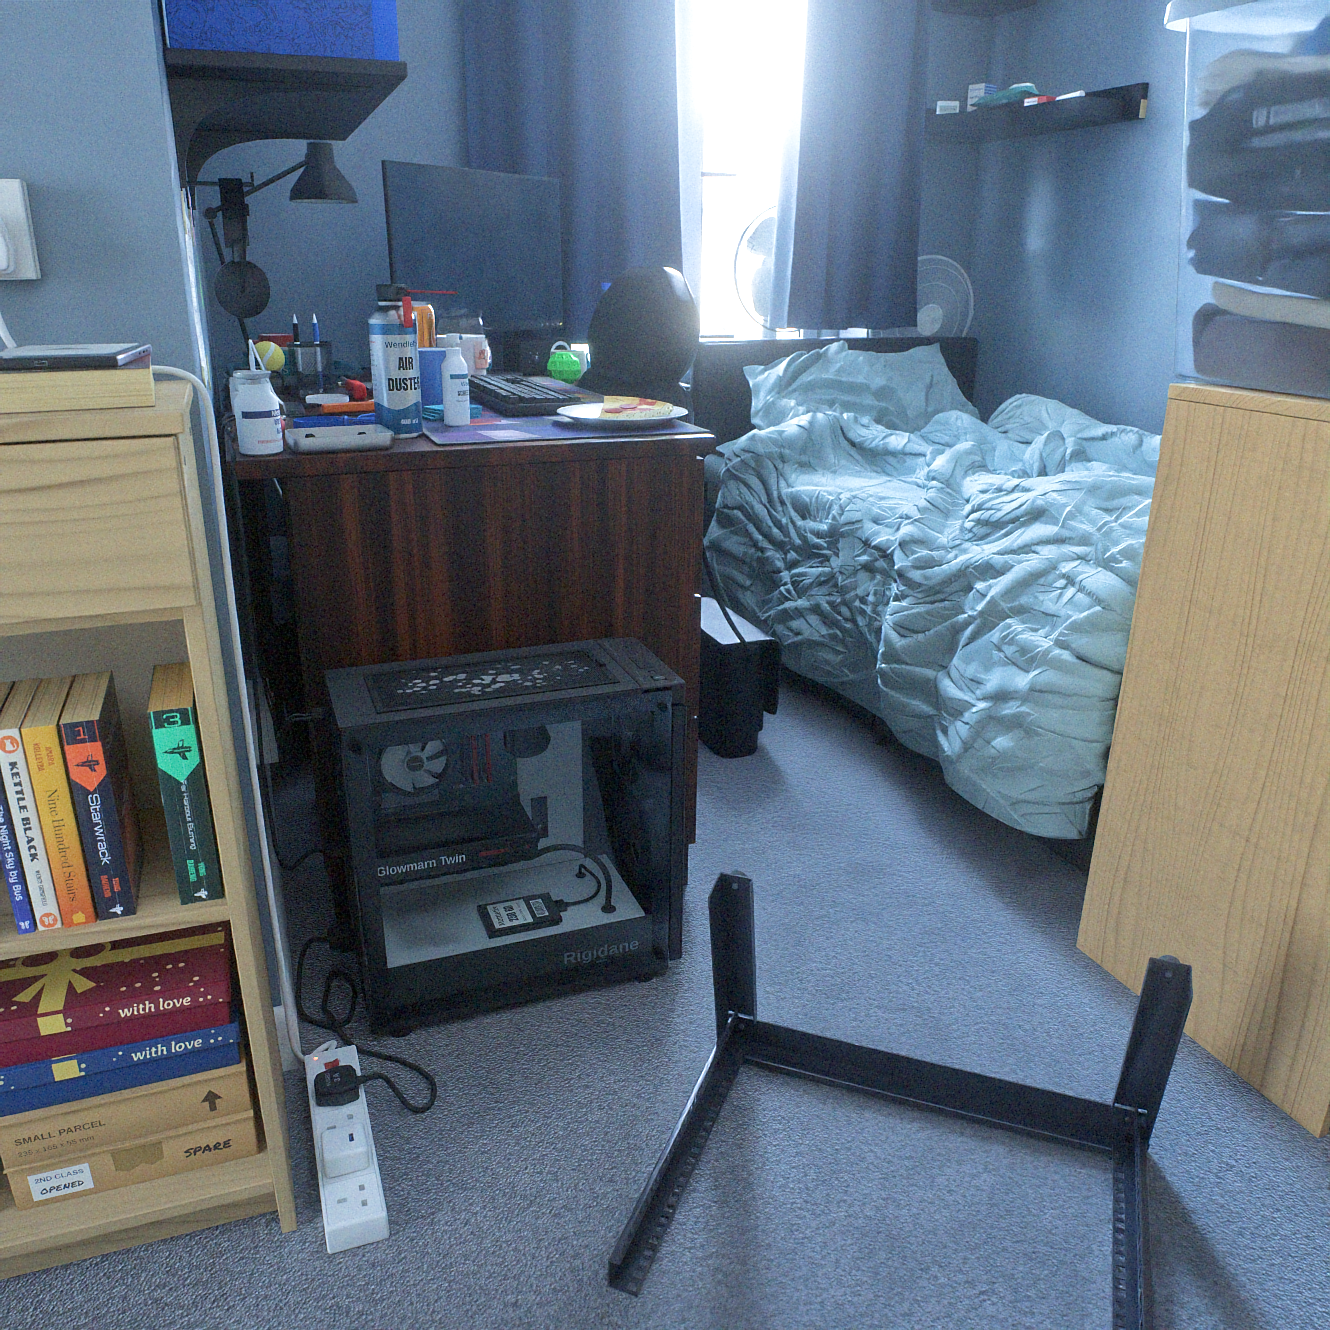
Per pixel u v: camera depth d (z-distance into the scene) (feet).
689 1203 3.869
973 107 10.051
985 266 10.727
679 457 5.060
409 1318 3.418
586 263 9.127
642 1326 3.404
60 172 3.230
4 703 3.140
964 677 6.126
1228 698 4.336
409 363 4.830
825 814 6.685
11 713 3.060
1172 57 8.318
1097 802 5.612
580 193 8.919
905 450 8.288
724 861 6.143
